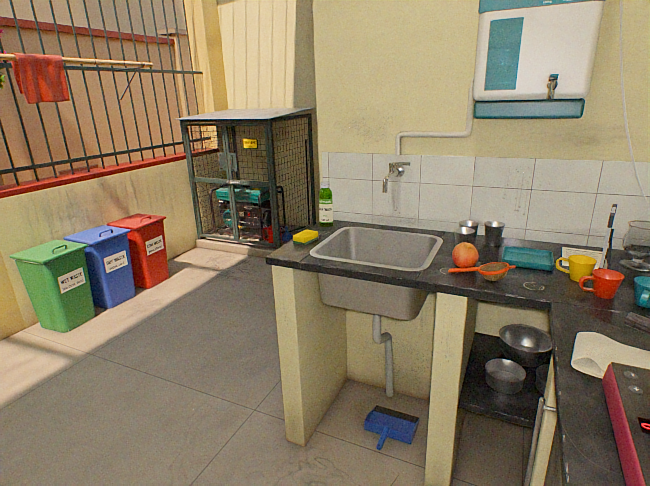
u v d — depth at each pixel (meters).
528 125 1.419
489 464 1.623
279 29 3.780
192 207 3.978
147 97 5.472
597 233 1.429
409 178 1.648
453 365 1.301
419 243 1.623
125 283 2.999
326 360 1.837
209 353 2.385
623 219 1.383
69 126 4.583
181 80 5.883
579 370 0.819
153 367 2.278
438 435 1.414
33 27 4.106
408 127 1.593
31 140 4.247
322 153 1.775
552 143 1.406
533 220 1.503
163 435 1.816
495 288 1.172
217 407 1.969
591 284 1.176
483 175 1.526
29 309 2.719
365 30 1.545
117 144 5.150
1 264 2.538
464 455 1.666
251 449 1.729
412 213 1.690
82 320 2.733
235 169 3.588
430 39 1.462
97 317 2.823
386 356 1.862
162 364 2.301
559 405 0.739
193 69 4.044
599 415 0.711
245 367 2.251
